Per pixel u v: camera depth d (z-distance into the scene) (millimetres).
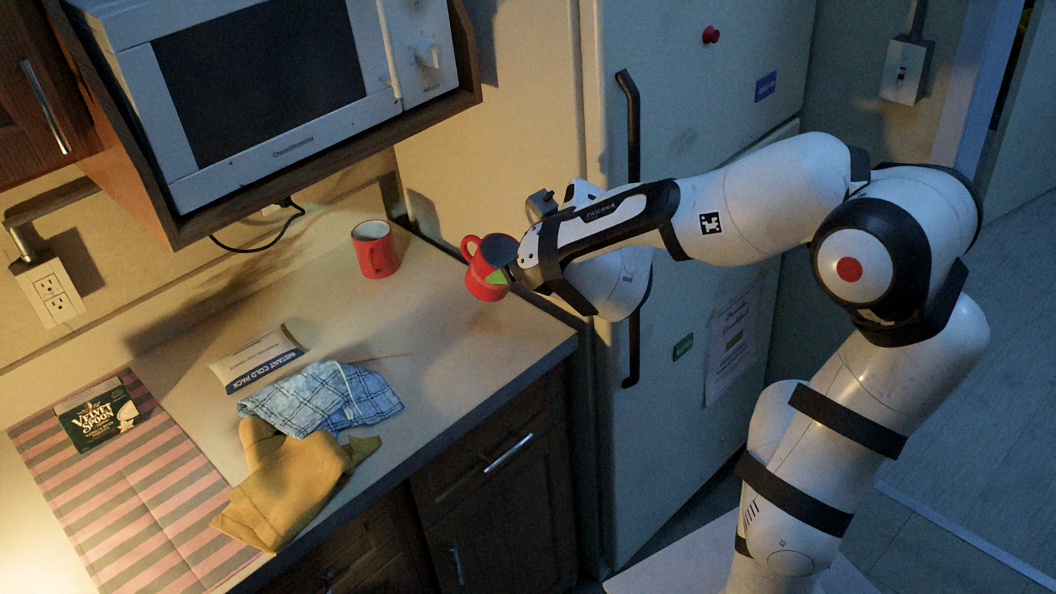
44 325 1311
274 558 1119
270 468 1211
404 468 1245
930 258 671
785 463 847
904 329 715
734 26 1314
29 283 1266
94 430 1292
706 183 847
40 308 1295
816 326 1985
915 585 1959
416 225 1773
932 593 1938
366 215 1735
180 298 1497
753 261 852
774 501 844
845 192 757
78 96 975
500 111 1338
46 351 1358
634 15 1121
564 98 1204
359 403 1312
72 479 1257
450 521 1437
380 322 1504
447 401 1329
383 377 1386
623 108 1191
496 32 1244
